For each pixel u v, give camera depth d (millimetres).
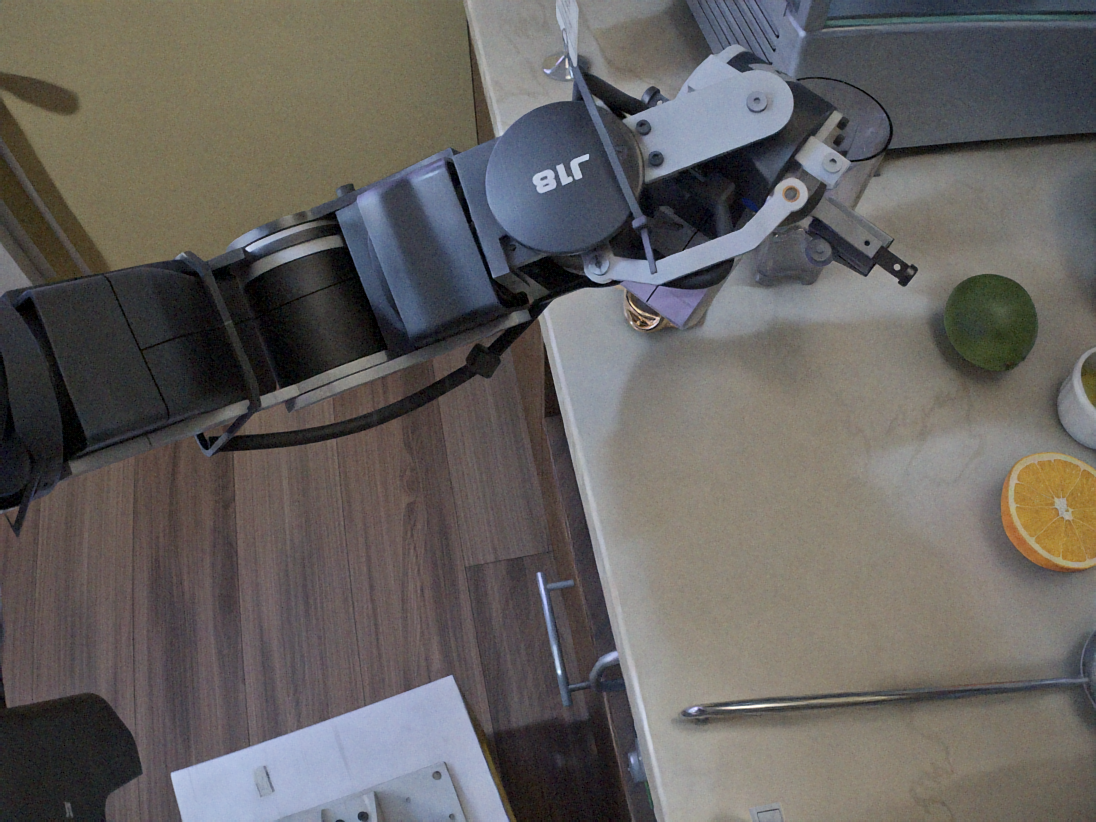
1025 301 525
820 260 441
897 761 443
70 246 1441
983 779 436
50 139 1266
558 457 1046
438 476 1493
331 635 1354
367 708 848
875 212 638
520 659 1336
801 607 488
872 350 576
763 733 453
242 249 352
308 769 816
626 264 335
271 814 793
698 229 375
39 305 255
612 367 569
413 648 1345
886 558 502
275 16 1179
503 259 336
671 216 377
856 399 557
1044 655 469
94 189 1383
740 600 491
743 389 561
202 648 1340
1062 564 459
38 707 205
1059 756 439
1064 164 671
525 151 332
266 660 1332
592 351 575
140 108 1262
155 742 1262
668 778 442
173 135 1327
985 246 623
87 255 1518
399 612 1374
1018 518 474
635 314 576
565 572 1144
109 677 1311
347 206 371
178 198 1451
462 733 836
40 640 1338
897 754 445
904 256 617
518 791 1236
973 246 623
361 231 371
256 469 1499
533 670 1328
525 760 1259
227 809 794
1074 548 464
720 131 317
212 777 810
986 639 476
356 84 1324
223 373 327
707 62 322
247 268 371
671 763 446
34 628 1348
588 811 1221
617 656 703
